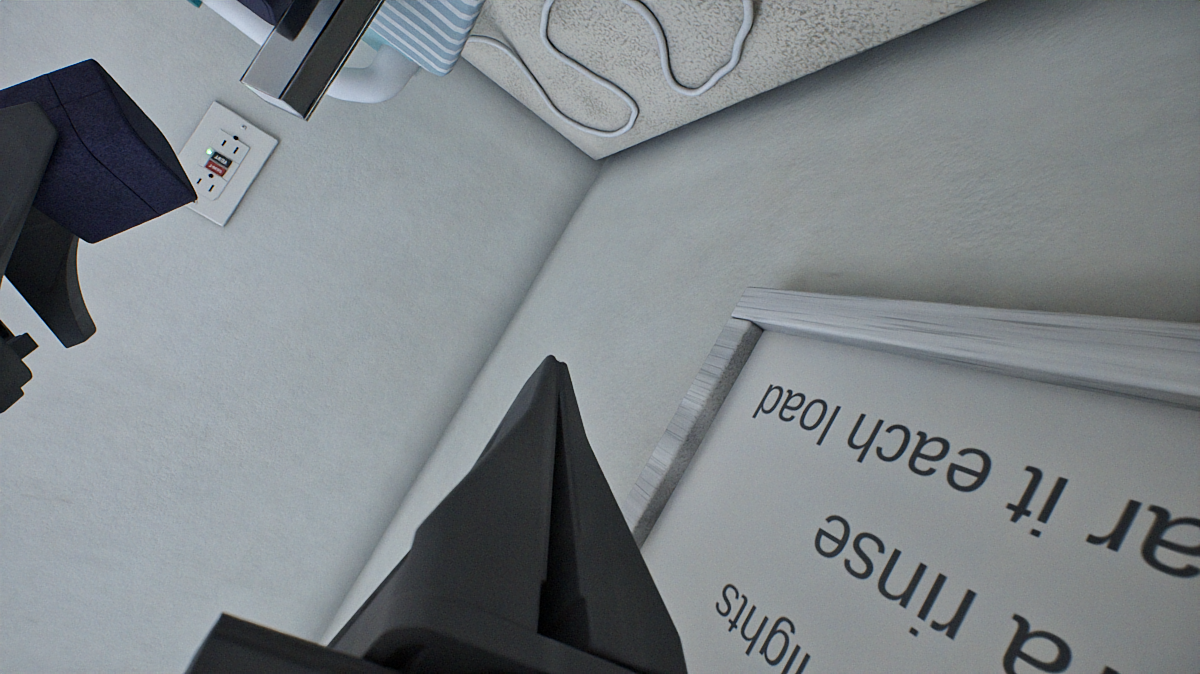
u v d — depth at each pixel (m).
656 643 0.095
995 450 0.181
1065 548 0.155
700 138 0.548
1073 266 0.201
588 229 0.695
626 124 0.620
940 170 0.275
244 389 0.674
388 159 0.695
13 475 0.609
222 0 0.498
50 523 0.626
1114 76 0.226
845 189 0.327
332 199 0.679
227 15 0.506
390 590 0.078
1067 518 0.158
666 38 0.451
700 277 0.413
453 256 0.739
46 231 0.290
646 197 0.587
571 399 0.139
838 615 0.196
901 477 0.202
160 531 0.664
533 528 0.097
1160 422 0.152
